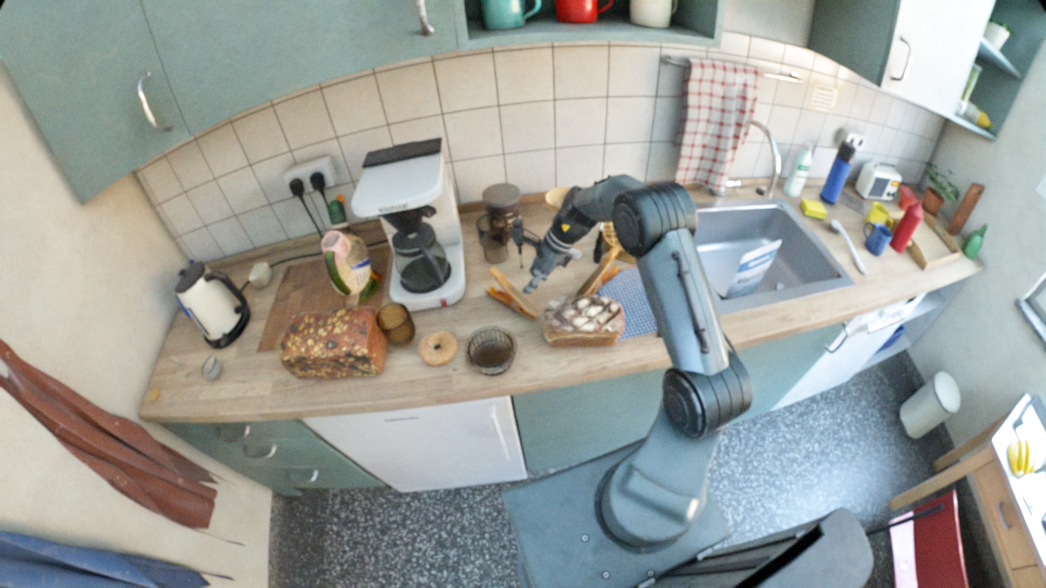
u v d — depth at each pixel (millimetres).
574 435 1110
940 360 1230
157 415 717
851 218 1080
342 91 807
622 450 514
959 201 981
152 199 843
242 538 1028
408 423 892
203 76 436
